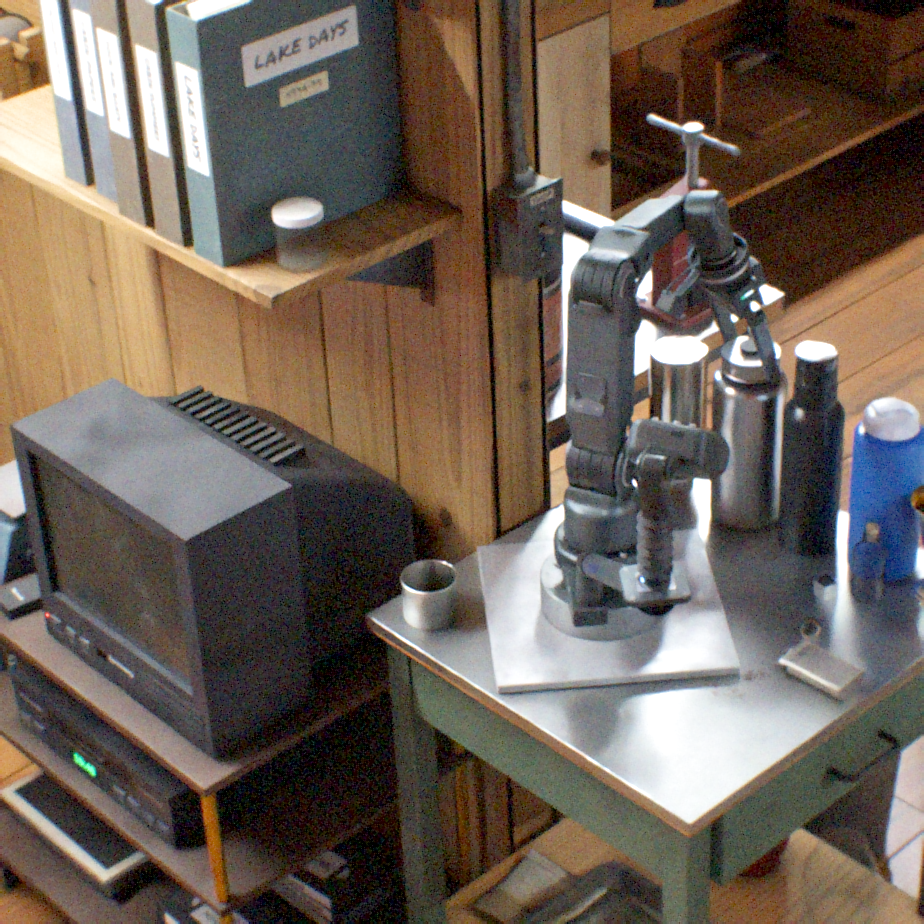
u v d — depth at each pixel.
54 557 2.821
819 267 4.961
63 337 3.480
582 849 3.039
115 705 2.785
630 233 2.421
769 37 5.403
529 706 2.496
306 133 2.488
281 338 2.992
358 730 3.031
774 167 4.815
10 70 2.991
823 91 5.141
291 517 2.612
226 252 2.474
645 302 3.076
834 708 2.468
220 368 3.149
